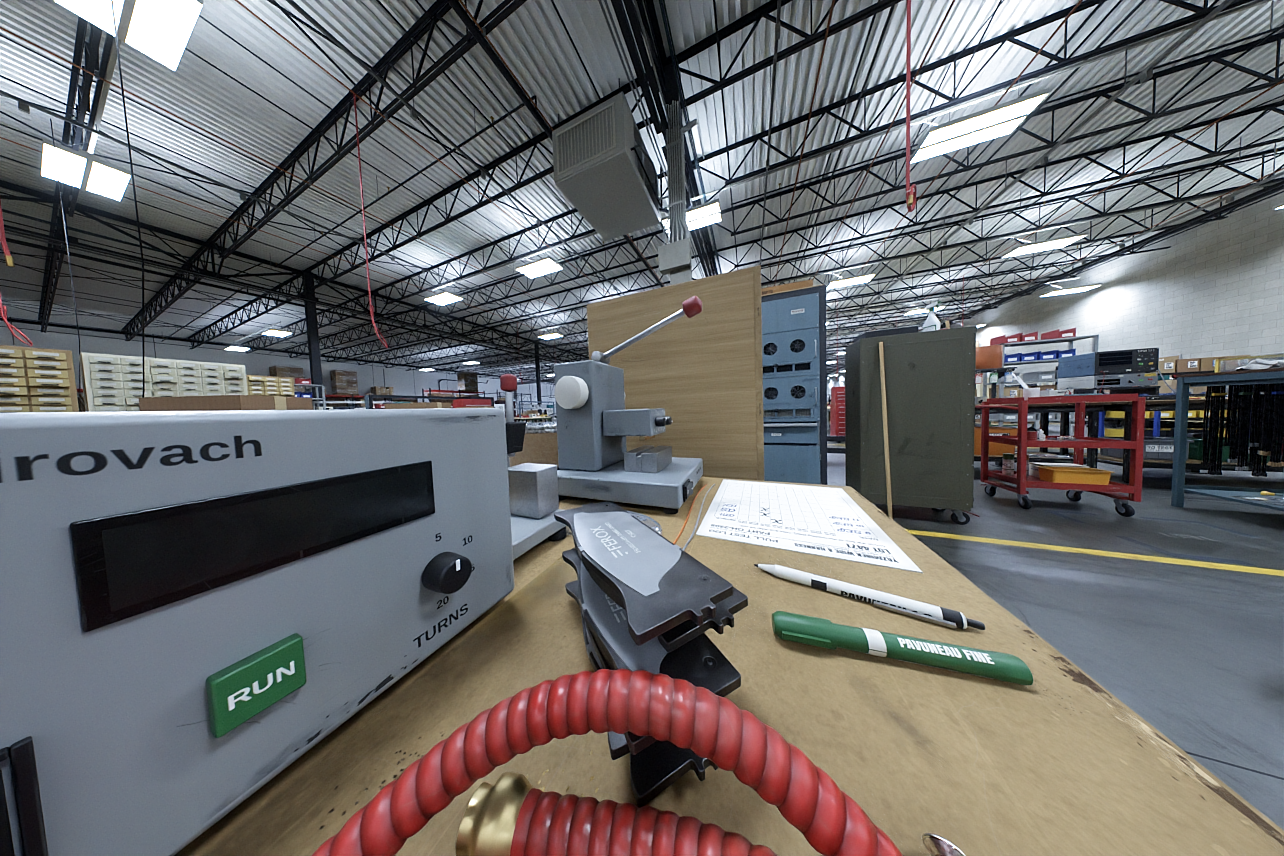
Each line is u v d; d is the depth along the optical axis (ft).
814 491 1.612
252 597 0.356
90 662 0.269
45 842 0.246
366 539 0.463
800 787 0.260
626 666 0.397
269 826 0.356
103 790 0.273
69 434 0.262
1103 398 6.718
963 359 6.325
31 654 0.247
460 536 0.612
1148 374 9.441
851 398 7.770
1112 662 3.117
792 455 7.827
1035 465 7.943
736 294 2.173
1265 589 4.148
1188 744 2.373
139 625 0.291
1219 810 0.340
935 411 6.569
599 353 1.772
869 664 0.545
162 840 0.300
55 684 0.255
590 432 1.640
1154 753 0.396
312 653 0.404
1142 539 5.670
